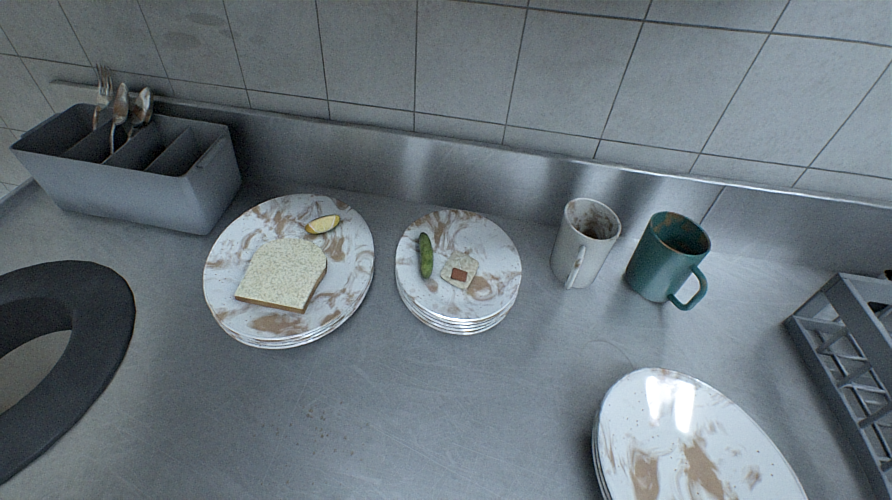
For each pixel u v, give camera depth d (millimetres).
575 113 559
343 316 505
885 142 506
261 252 557
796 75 478
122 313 515
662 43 482
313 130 643
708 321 551
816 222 577
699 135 544
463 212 619
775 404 475
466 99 577
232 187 670
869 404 483
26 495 386
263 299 502
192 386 463
